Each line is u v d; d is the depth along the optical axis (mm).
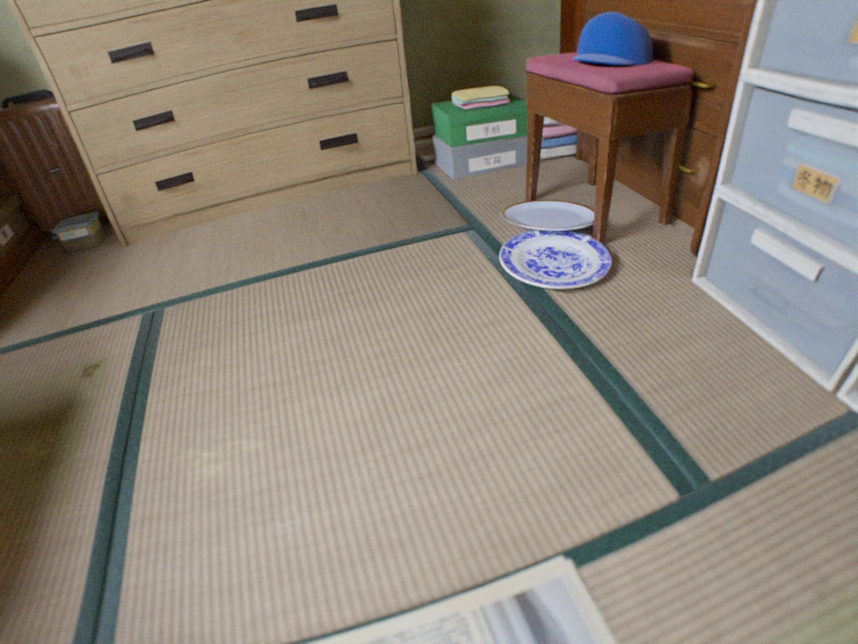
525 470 714
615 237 1220
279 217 1511
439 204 1461
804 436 683
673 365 846
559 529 631
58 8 1065
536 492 682
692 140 1121
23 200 1593
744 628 490
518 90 2039
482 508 672
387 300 1095
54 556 642
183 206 1482
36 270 1451
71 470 775
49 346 1089
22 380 991
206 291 1205
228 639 544
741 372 810
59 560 637
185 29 1190
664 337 907
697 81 1043
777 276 877
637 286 1045
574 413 789
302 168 1538
